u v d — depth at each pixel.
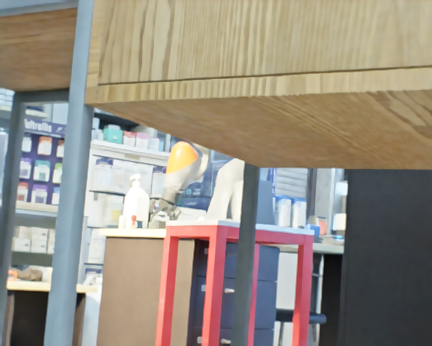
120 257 3.263
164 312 2.671
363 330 1.617
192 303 2.811
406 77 0.710
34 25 1.116
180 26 0.837
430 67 0.702
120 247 3.274
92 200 4.833
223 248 2.411
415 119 0.830
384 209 1.613
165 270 2.695
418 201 1.542
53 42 1.198
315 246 3.144
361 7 0.740
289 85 0.766
